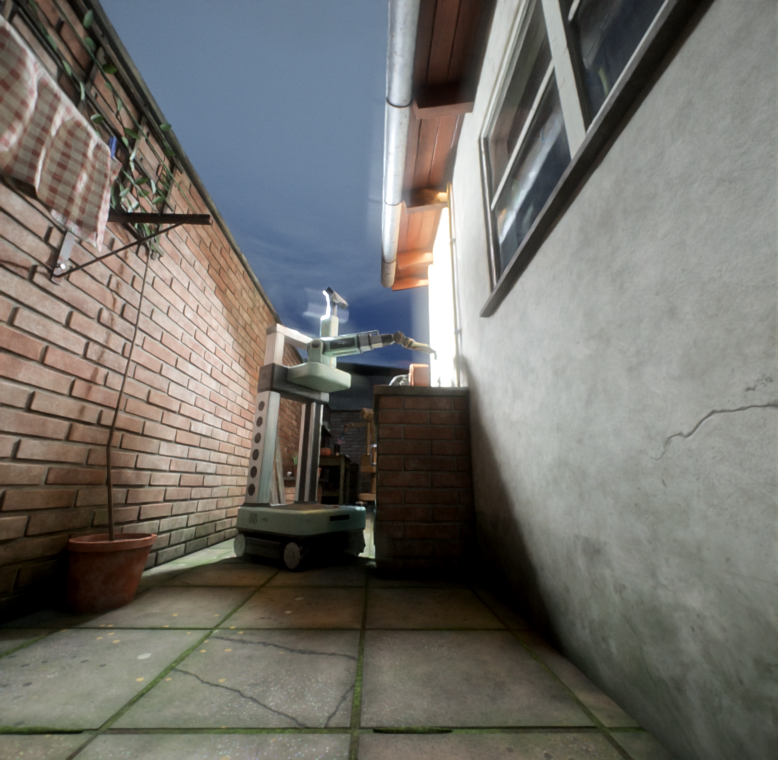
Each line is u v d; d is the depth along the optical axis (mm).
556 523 844
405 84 1578
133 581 1107
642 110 592
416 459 1584
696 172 488
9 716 568
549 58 1676
